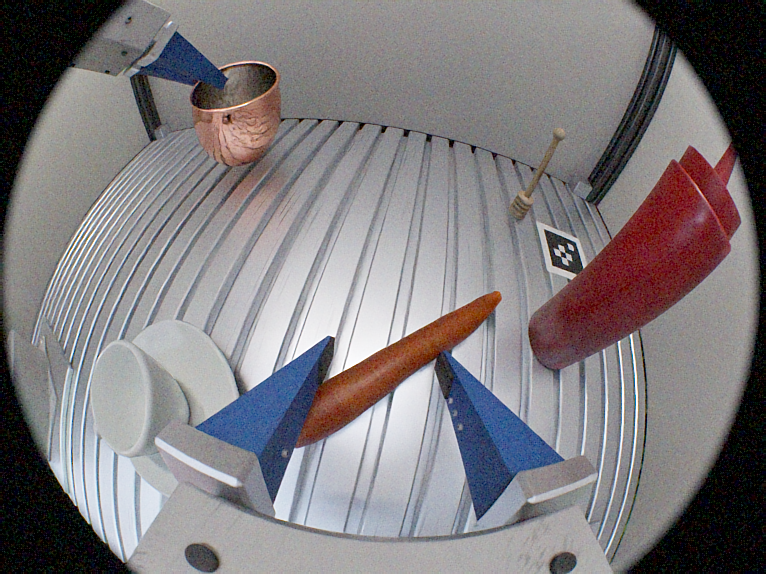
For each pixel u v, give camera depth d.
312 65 0.243
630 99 0.137
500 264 0.201
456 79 0.234
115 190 0.236
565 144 0.255
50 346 0.085
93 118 0.134
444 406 0.141
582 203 0.283
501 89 0.226
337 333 0.161
